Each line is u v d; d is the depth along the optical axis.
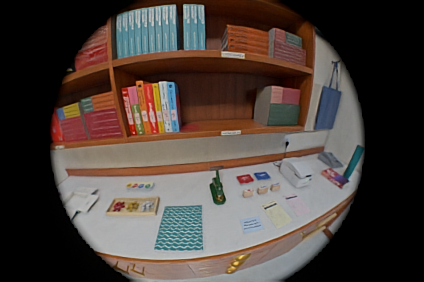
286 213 0.450
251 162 0.856
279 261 0.718
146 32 0.300
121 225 0.404
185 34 0.327
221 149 0.791
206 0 0.330
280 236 0.357
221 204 0.537
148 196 0.592
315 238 0.811
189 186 0.679
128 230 0.388
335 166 0.692
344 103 0.692
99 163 0.696
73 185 0.583
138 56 0.310
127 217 0.449
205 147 0.767
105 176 0.726
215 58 0.363
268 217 0.450
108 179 0.704
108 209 0.452
